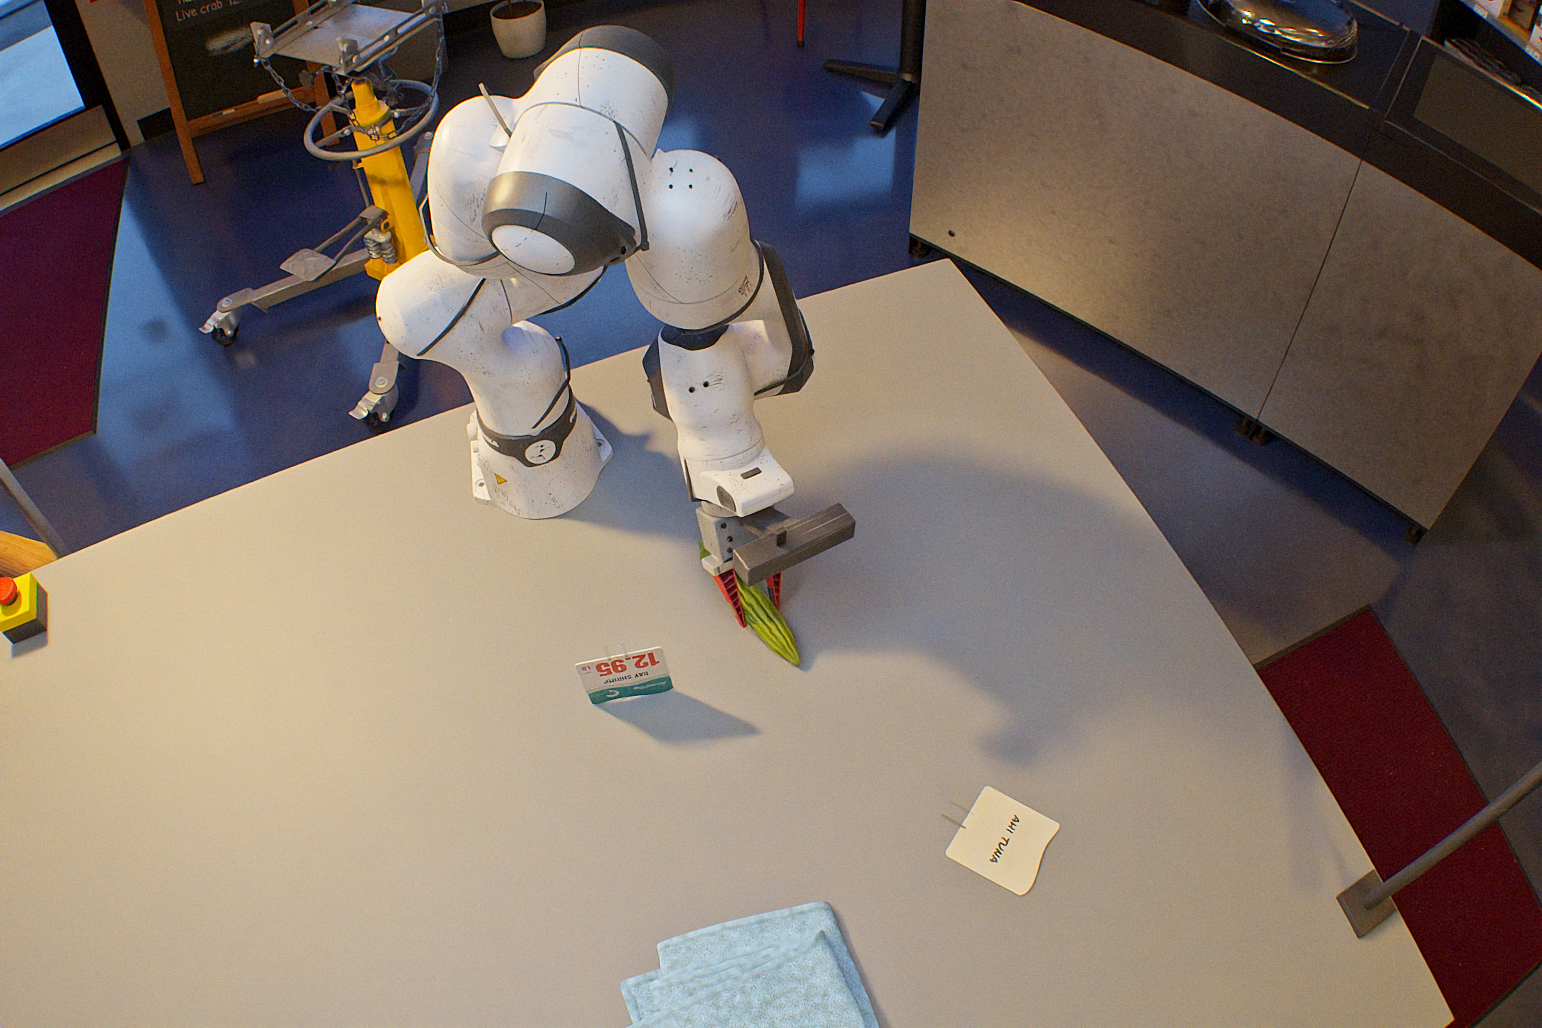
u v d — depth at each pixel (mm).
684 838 1084
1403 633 1952
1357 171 1758
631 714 1171
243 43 2848
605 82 763
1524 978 1464
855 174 2885
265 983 986
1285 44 1689
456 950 1014
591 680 1135
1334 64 1698
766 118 3073
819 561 1279
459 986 991
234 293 2576
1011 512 1308
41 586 1278
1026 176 2239
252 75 2927
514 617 1250
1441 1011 879
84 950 994
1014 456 1360
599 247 777
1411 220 1616
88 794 1114
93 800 1110
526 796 1116
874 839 1073
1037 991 963
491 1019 970
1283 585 2044
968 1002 963
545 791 1119
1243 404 2221
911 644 1207
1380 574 2043
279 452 2374
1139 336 2320
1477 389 1717
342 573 1296
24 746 1152
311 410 2447
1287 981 935
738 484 1067
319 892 1051
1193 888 1011
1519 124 1627
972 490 1331
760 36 3396
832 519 1054
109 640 1246
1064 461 1352
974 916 1016
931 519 1307
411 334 1044
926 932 1010
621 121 765
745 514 1059
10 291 2877
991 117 2190
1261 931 972
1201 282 2093
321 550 1318
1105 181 2097
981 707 1156
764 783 1117
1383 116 1526
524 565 1293
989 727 1141
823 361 1470
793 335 1080
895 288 1554
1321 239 1800
